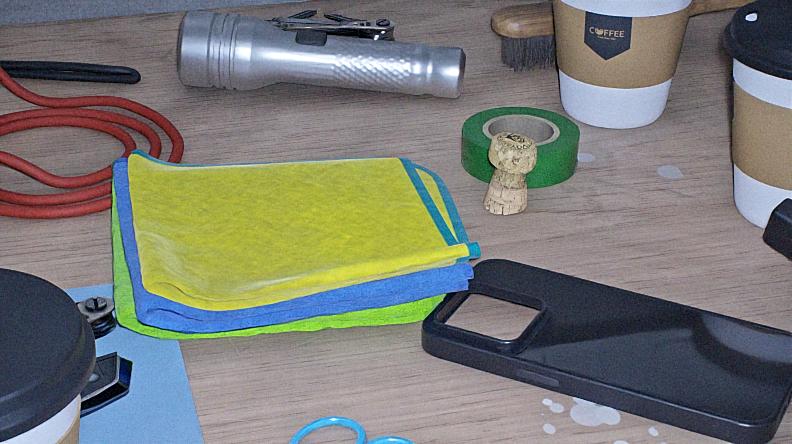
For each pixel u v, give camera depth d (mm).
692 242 706
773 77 671
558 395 591
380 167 727
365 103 848
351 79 845
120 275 646
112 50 915
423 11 986
